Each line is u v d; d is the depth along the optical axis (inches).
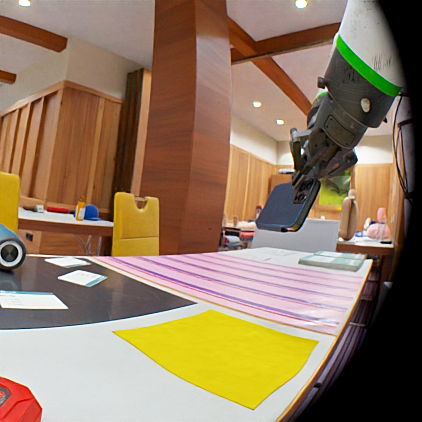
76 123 146.61
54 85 152.12
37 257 31.71
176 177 77.05
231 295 22.85
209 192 77.28
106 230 80.90
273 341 12.59
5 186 41.41
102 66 154.75
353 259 34.42
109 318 17.05
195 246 74.46
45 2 119.31
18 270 25.33
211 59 80.03
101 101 153.83
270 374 9.07
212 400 8.06
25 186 167.12
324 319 14.18
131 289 23.92
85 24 133.81
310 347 10.64
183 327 16.00
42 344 12.76
